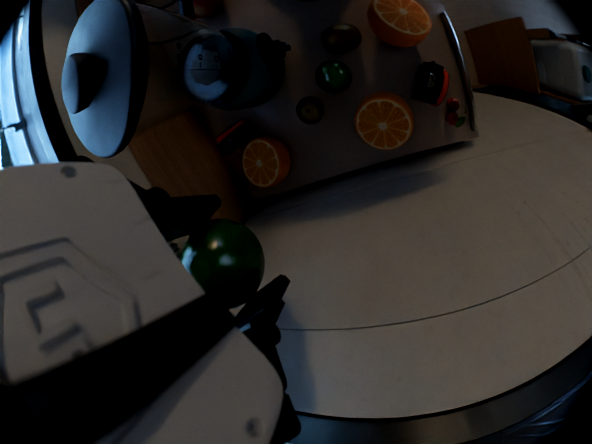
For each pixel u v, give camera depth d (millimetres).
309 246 296
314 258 270
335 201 370
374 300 178
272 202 505
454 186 243
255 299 106
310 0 209
